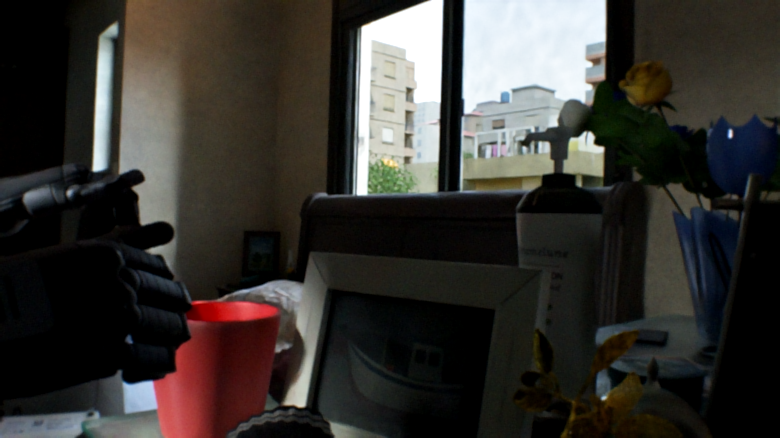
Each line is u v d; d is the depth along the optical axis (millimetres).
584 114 1030
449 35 2611
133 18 3124
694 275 1770
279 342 2152
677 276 1810
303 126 3473
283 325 2233
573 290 545
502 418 334
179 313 291
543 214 562
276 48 3703
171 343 288
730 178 765
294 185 3532
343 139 3193
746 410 452
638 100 816
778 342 437
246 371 431
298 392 437
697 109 1775
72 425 997
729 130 758
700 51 1770
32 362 224
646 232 1891
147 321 261
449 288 378
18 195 438
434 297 383
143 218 3180
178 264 3311
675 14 1830
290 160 3574
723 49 1718
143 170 3176
